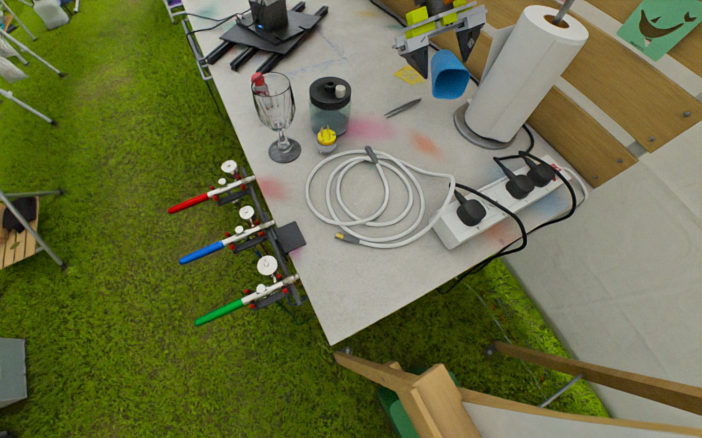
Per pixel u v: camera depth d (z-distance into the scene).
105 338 1.036
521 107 0.441
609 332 0.730
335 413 0.915
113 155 1.508
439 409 0.300
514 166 0.511
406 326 1.055
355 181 0.494
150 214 1.309
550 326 0.959
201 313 1.091
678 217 0.483
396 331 1.062
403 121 0.566
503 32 0.410
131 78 1.859
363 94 0.607
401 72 0.646
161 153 1.506
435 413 0.297
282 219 0.458
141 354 1.019
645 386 0.372
